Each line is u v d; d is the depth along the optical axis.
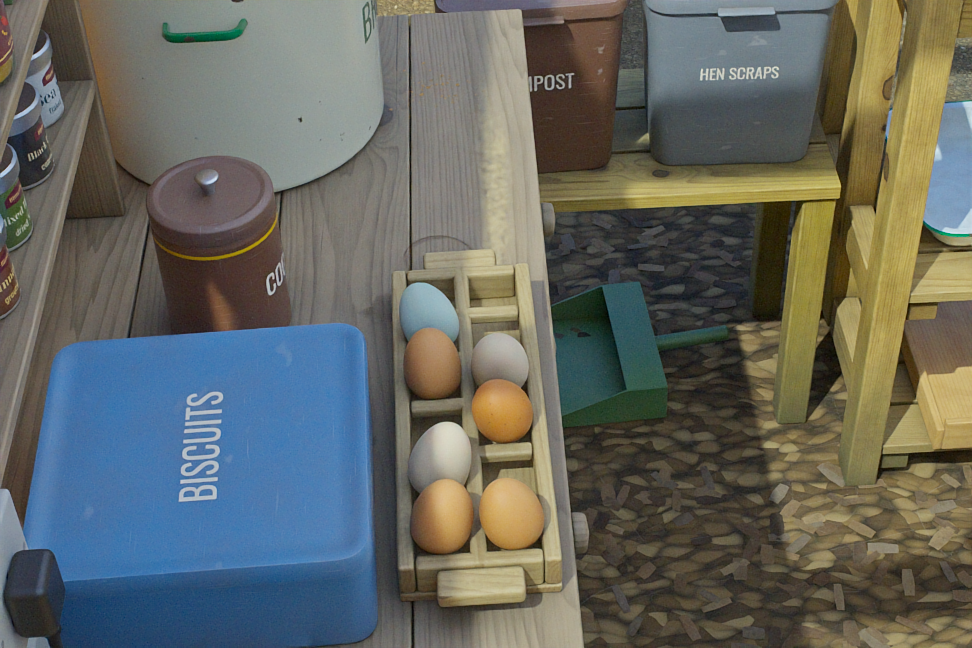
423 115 1.580
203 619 1.099
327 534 1.086
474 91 1.606
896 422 2.408
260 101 1.426
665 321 2.696
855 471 2.398
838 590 2.281
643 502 2.410
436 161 1.526
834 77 2.399
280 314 1.345
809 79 2.153
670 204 2.220
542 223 1.459
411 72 1.635
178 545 1.084
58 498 1.118
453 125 1.566
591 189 2.222
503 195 1.485
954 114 2.409
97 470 1.136
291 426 1.160
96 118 1.410
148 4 1.361
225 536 1.088
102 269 1.429
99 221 1.478
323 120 1.473
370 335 1.356
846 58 2.378
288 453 1.141
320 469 1.129
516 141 1.544
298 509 1.103
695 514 2.392
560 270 2.798
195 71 1.399
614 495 2.423
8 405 1.102
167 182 1.300
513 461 1.237
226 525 1.095
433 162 1.525
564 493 1.222
